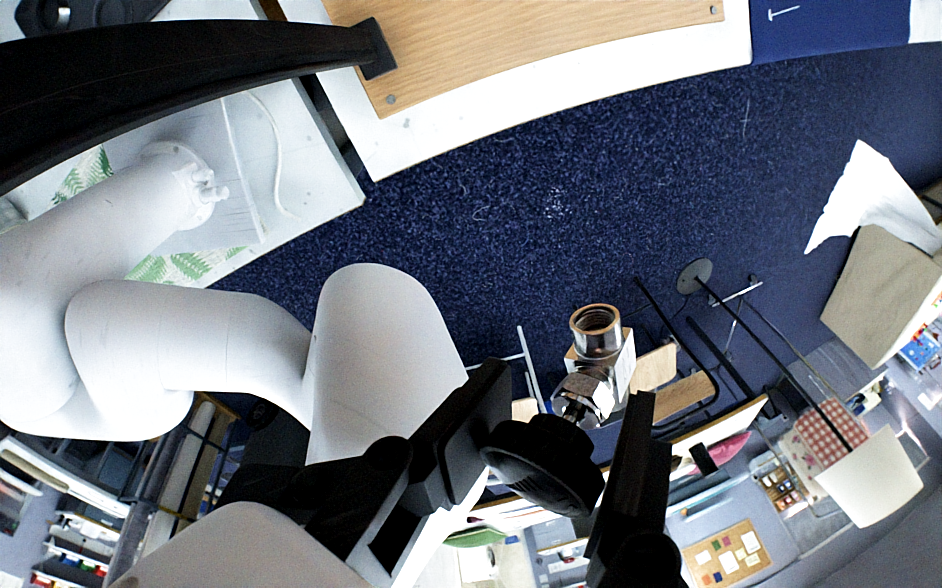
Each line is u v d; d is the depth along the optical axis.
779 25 0.262
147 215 0.237
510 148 1.206
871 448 0.657
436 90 0.285
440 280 1.548
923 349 2.156
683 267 1.733
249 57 0.081
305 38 0.114
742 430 1.659
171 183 0.272
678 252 1.656
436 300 1.619
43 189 0.271
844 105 1.148
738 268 1.822
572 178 1.316
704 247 1.662
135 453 2.344
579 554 3.010
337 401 0.115
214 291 0.216
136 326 0.159
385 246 1.393
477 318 1.734
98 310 0.144
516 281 1.617
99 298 0.148
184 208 0.298
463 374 0.167
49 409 0.141
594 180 1.333
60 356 0.147
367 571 0.052
